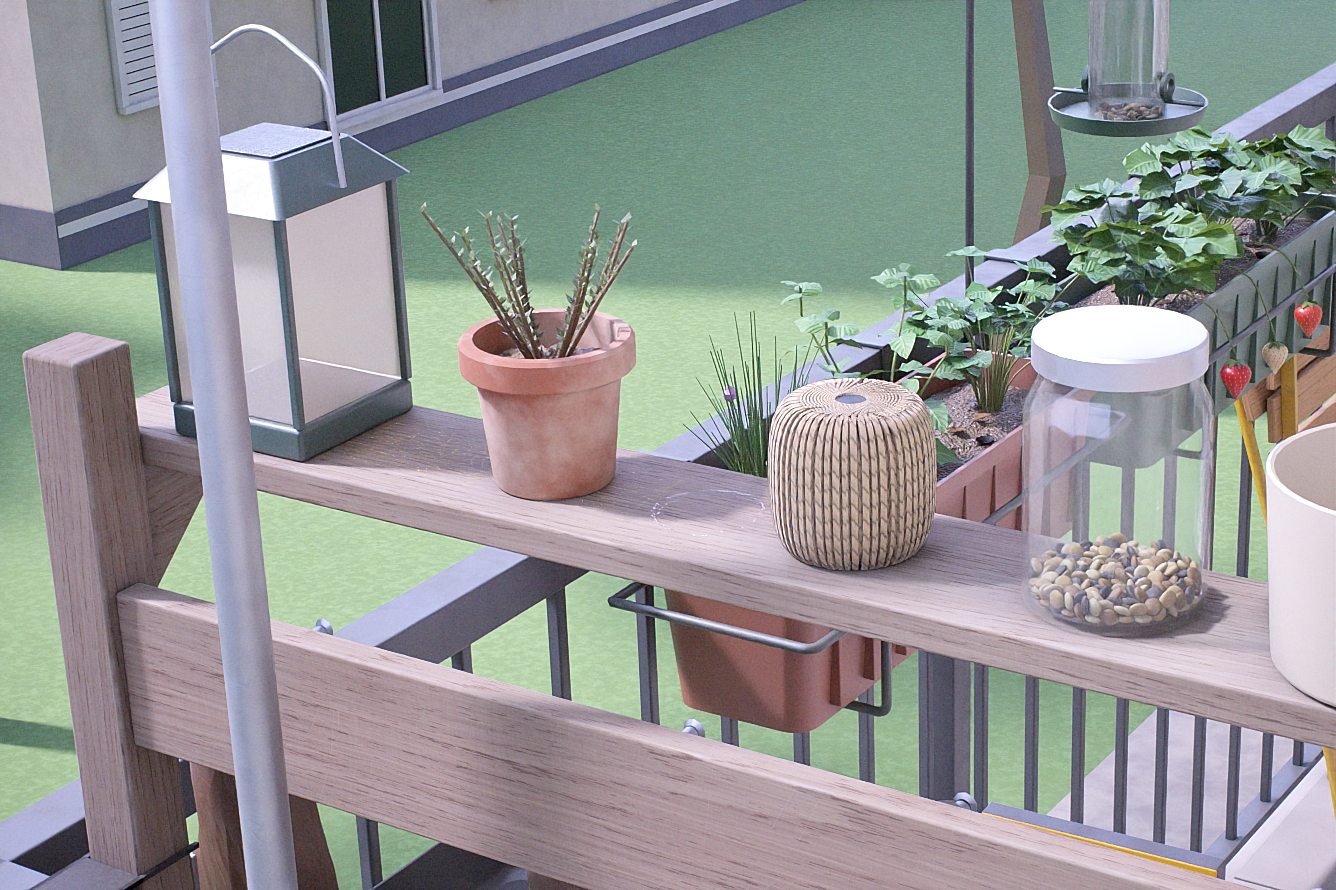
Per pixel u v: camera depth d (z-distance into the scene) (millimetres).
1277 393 2879
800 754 2245
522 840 1257
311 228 1300
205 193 1162
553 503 1257
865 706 1937
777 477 1167
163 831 1435
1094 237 2296
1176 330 1080
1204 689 1055
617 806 1214
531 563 1827
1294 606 1025
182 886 1456
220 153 1167
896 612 1130
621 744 1200
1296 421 2878
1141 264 2257
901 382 2196
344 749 1309
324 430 1328
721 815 1179
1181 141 2595
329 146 1315
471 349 1244
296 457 1320
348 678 1290
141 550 1383
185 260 1173
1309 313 2411
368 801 1311
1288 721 1038
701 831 1189
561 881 1314
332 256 1317
